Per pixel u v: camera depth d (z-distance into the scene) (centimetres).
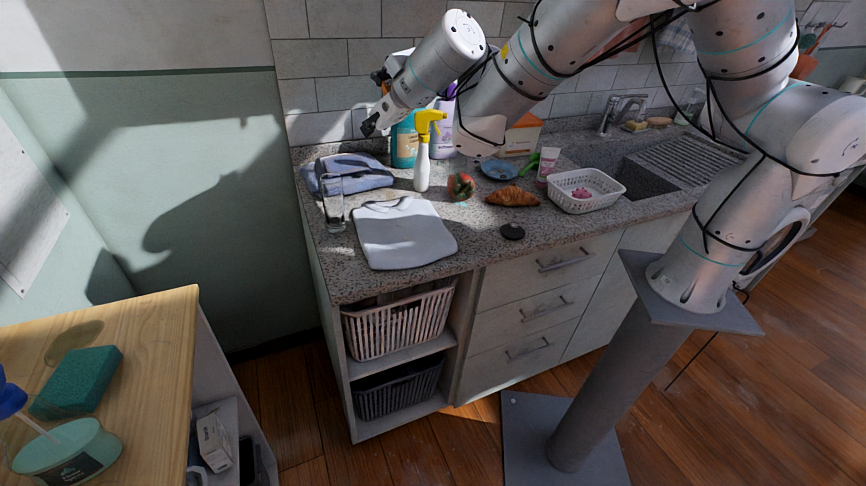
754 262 165.0
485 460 134.2
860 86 233.9
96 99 86.5
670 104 173.1
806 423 155.0
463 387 129.7
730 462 140.0
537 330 126.8
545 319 124.3
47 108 84.1
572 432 118.2
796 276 231.3
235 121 101.7
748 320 73.8
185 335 64.7
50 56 79.3
